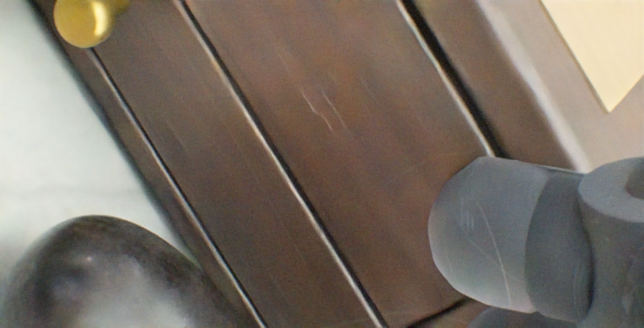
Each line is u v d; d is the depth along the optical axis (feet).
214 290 1.276
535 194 0.519
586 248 0.505
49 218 1.380
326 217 1.398
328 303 1.428
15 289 1.206
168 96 1.424
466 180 0.532
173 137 1.438
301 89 1.363
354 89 1.341
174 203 1.463
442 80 1.303
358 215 1.383
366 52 1.323
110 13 1.359
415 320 1.396
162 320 1.205
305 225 1.409
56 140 1.425
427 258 1.368
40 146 1.407
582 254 0.505
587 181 0.515
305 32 1.342
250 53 1.373
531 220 0.515
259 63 1.372
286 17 1.345
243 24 1.365
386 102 1.332
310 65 1.351
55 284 1.191
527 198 0.518
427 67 1.304
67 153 1.429
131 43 1.422
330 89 1.351
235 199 1.432
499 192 0.523
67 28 1.363
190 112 1.420
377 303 1.406
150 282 1.217
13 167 1.372
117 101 1.452
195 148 1.431
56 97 1.447
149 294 1.210
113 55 1.435
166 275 1.233
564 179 0.520
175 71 1.411
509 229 0.517
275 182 1.407
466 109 1.306
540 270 0.512
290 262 1.430
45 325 1.182
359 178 1.369
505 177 0.527
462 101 1.306
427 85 1.310
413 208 1.357
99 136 1.469
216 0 1.369
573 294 0.510
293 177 1.408
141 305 1.201
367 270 1.399
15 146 1.384
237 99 1.396
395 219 1.368
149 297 1.209
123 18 1.416
